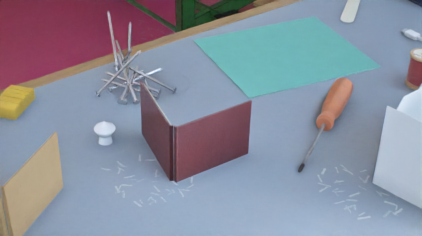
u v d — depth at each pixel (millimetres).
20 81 2699
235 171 859
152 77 1037
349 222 787
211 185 836
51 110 959
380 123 952
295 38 1145
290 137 920
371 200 819
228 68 1059
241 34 1151
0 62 2817
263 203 812
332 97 951
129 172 853
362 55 1104
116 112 959
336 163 877
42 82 1019
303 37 1148
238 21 1194
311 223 785
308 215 796
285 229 776
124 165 864
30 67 2788
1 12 3196
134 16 3180
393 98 1005
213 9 2672
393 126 791
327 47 1122
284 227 779
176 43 1125
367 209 806
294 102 990
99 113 956
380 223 787
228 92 1007
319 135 907
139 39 2999
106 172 852
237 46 1117
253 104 983
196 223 781
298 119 955
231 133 853
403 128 782
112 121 941
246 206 807
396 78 1052
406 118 774
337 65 1075
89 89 1006
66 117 946
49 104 972
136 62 1072
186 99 990
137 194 820
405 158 797
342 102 950
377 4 1269
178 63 1072
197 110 968
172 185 835
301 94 1008
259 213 797
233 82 1030
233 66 1065
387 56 1108
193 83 1025
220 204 809
